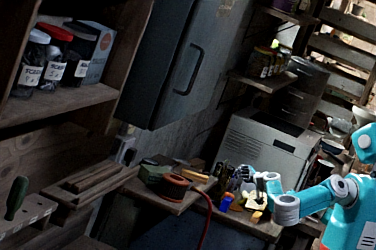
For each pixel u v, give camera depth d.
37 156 1.829
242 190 3.464
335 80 5.800
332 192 2.707
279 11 3.620
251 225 3.117
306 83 4.648
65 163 2.026
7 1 1.228
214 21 1.982
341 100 6.269
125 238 3.071
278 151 3.720
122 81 1.782
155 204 2.522
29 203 1.826
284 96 4.674
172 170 2.818
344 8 6.495
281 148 3.714
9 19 1.231
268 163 3.729
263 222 3.209
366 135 2.793
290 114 4.642
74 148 2.045
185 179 2.614
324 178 4.516
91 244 2.381
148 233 3.140
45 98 1.490
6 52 1.237
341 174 4.976
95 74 1.731
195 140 3.608
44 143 1.839
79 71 1.614
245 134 3.718
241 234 3.120
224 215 3.108
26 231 1.952
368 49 9.199
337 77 5.796
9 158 1.686
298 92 4.654
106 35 1.705
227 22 2.126
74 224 2.292
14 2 1.227
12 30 1.233
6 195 1.748
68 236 2.283
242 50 3.829
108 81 1.784
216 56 2.162
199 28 1.868
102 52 1.718
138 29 1.766
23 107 1.383
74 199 1.954
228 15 2.102
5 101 1.258
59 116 1.800
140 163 2.765
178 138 3.262
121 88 1.786
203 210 3.108
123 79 1.781
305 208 2.625
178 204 2.567
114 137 2.335
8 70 1.241
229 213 3.149
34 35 1.388
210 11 1.903
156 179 2.643
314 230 3.705
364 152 2.801
